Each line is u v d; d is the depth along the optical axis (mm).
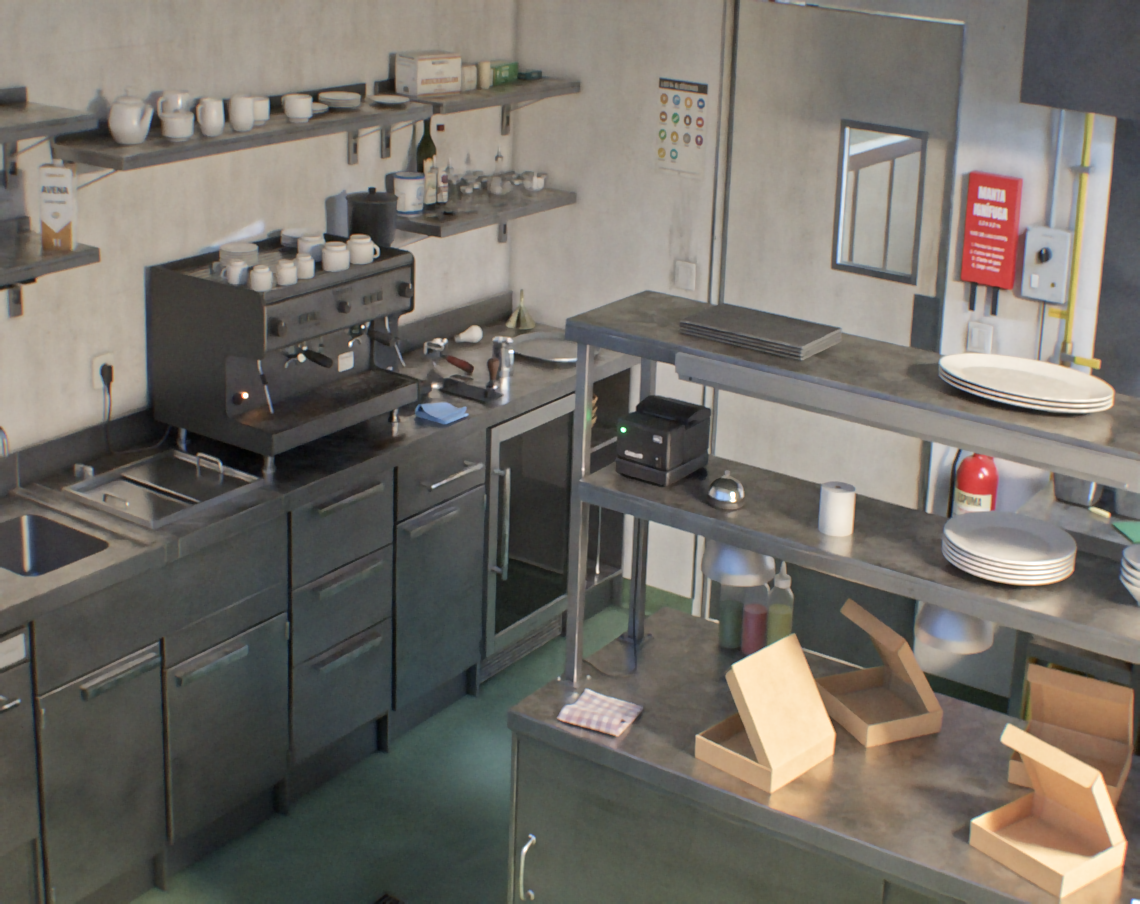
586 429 3828
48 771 4387
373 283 5395
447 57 6008
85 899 4654
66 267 4572
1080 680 3595
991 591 3365
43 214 4584
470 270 6693
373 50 5987
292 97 5380
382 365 5879
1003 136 5683
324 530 5200
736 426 6525
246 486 4967
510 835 3918
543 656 6437
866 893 3427
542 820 3865
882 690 4013
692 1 6236
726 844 3596
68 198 4574
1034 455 3209
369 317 5405
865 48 5957
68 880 4506
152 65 5127
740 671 3580
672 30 6303
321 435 5245
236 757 5017
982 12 5643
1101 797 3240
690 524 3689
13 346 4851
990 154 5720
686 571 6704
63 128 4484
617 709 3846
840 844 3419
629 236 6570
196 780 4883
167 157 4822
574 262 6731
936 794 3576
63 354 5017
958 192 5808
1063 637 3263
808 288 6251
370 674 5513
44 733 4355
